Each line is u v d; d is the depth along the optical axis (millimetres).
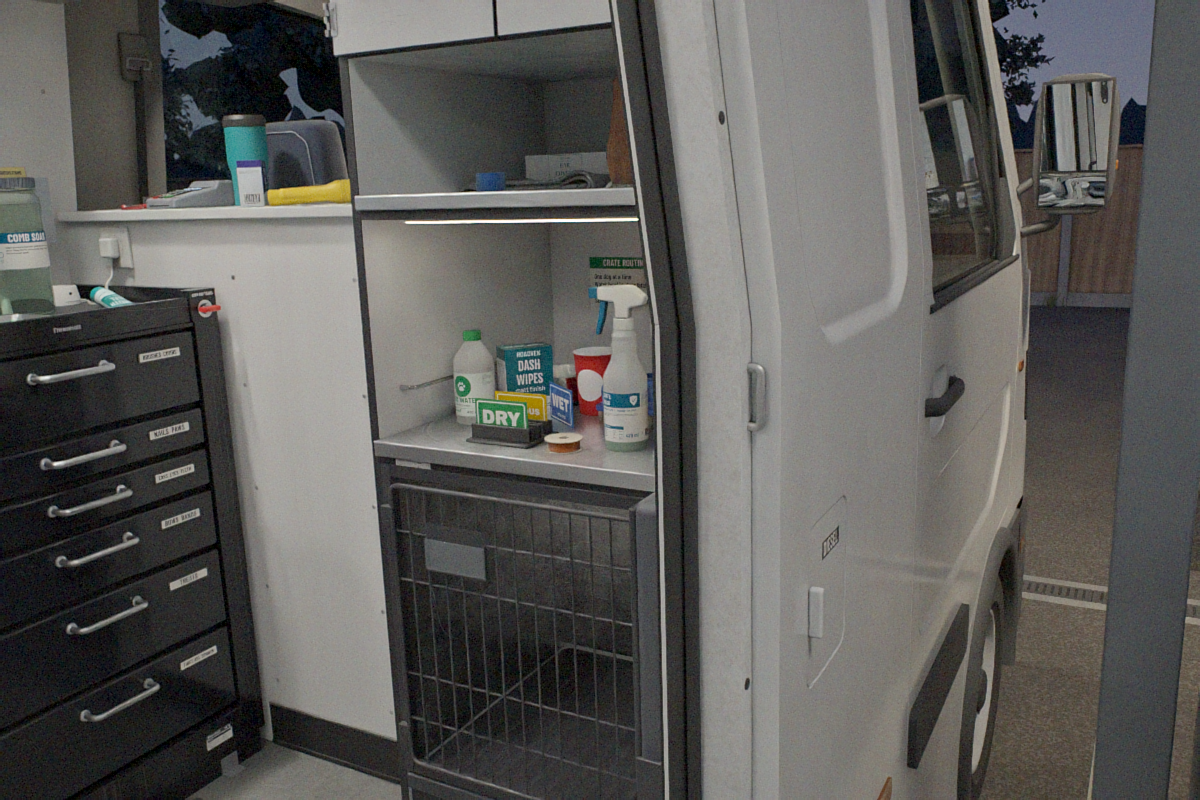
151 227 2017
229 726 2049
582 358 1853
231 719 2053
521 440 1678
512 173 2054
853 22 1311
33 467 1651
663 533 1052
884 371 1381
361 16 1574
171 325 1864
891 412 1437
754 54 958
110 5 2196
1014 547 2769
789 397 1028
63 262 2158
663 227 984
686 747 1101
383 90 1703
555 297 2222
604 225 2127
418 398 1846
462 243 1926
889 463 1451
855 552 1316
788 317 1008
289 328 1890
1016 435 2817
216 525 1991
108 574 1787
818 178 1153
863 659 1402
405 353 1804
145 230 2028
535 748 1974
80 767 1767
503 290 2058
